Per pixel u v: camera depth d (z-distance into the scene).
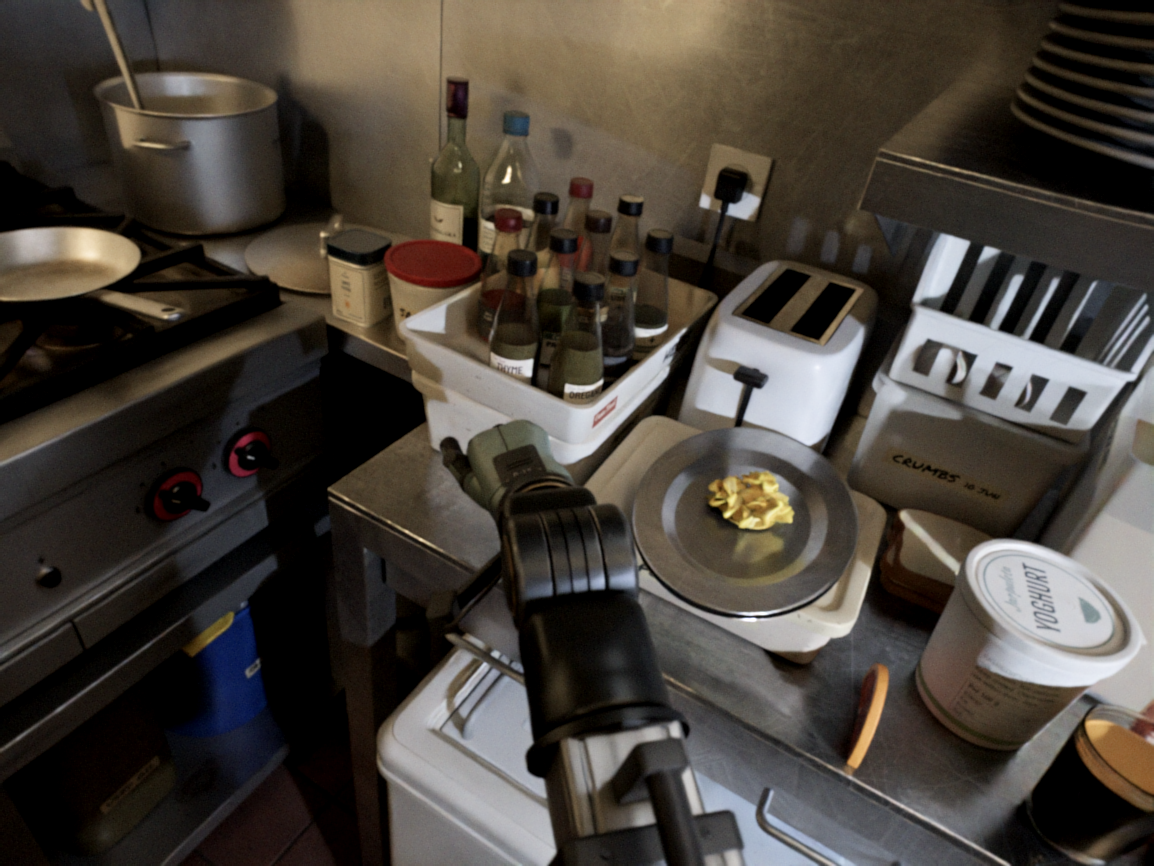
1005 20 0.793
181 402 0.891
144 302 0.772
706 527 0.694
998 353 0.748
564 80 1.073
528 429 0.581
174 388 0.874
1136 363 0.701
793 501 0.740
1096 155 0.586
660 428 0.833
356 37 1.219
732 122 0.982
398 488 0.816
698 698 0.654
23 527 0.803
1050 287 0.849
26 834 0.952
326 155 1.373
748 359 0.801
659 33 0.977
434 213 1.163
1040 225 0.504
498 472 0.545
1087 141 0.516
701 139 1.013
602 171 1.107
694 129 1.011
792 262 0.970
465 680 0.856
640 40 0.993
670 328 0.965
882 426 0.844
